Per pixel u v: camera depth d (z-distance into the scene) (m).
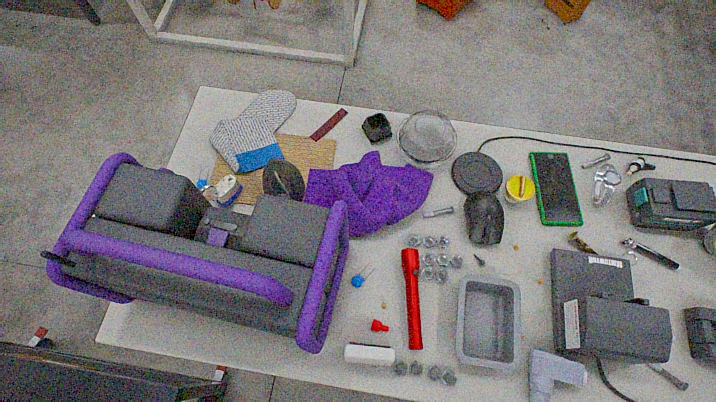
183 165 0.761
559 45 2.084
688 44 2.088
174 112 1.904
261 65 2.025
